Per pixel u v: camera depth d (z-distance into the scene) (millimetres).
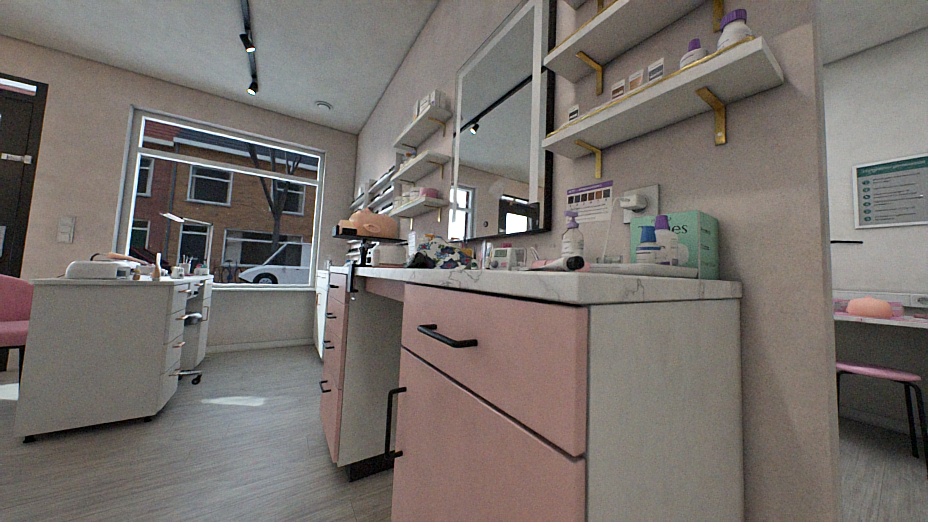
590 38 728
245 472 1262
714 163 591
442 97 1574
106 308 1541
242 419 1691
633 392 325
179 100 2839
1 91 2277
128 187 2696
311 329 3396
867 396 1979
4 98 2284
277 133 3277
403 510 577
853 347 2041
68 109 2457
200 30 2165
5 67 2291
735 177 561
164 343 1658
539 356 313
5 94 2286
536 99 988
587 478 278
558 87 956
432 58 1871
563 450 290
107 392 1534
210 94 2969
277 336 3212
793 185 496
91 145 2520
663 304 372
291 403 1913
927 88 1875
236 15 2021
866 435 1804
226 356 2822
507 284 359
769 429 499
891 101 1984
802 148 491
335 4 1905
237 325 3025
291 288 3320
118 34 2236
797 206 491
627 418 317
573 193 874
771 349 504
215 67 2568
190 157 2939
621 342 315
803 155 489
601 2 834
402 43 2209
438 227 1621
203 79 2743
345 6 1917
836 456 478
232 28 2134
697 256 501
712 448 444
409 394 594
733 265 554
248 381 2243
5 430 1492
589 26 706
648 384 344
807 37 495
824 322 458
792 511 471
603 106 710
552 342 299
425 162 1601
